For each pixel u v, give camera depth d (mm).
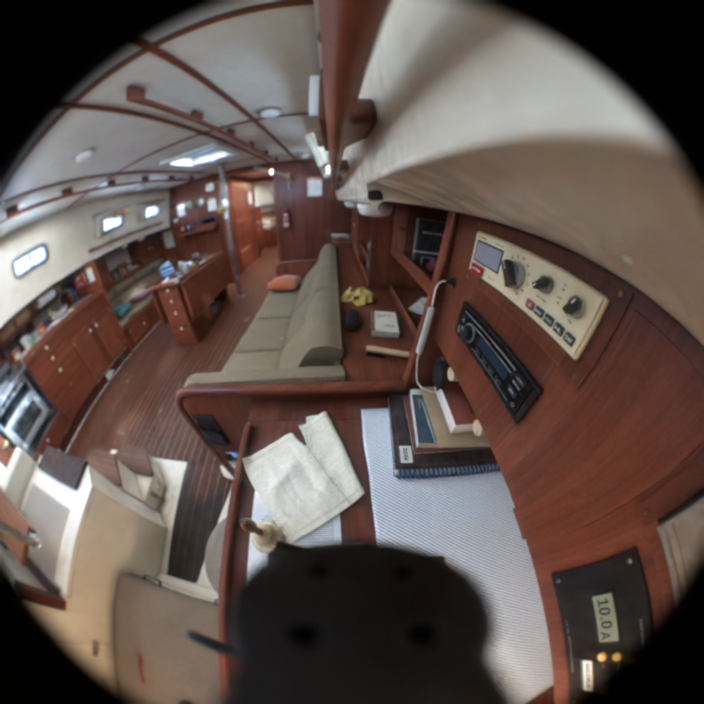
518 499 260
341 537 433
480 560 369
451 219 392
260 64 295
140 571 544
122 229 1646
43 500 303
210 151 1392
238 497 473
